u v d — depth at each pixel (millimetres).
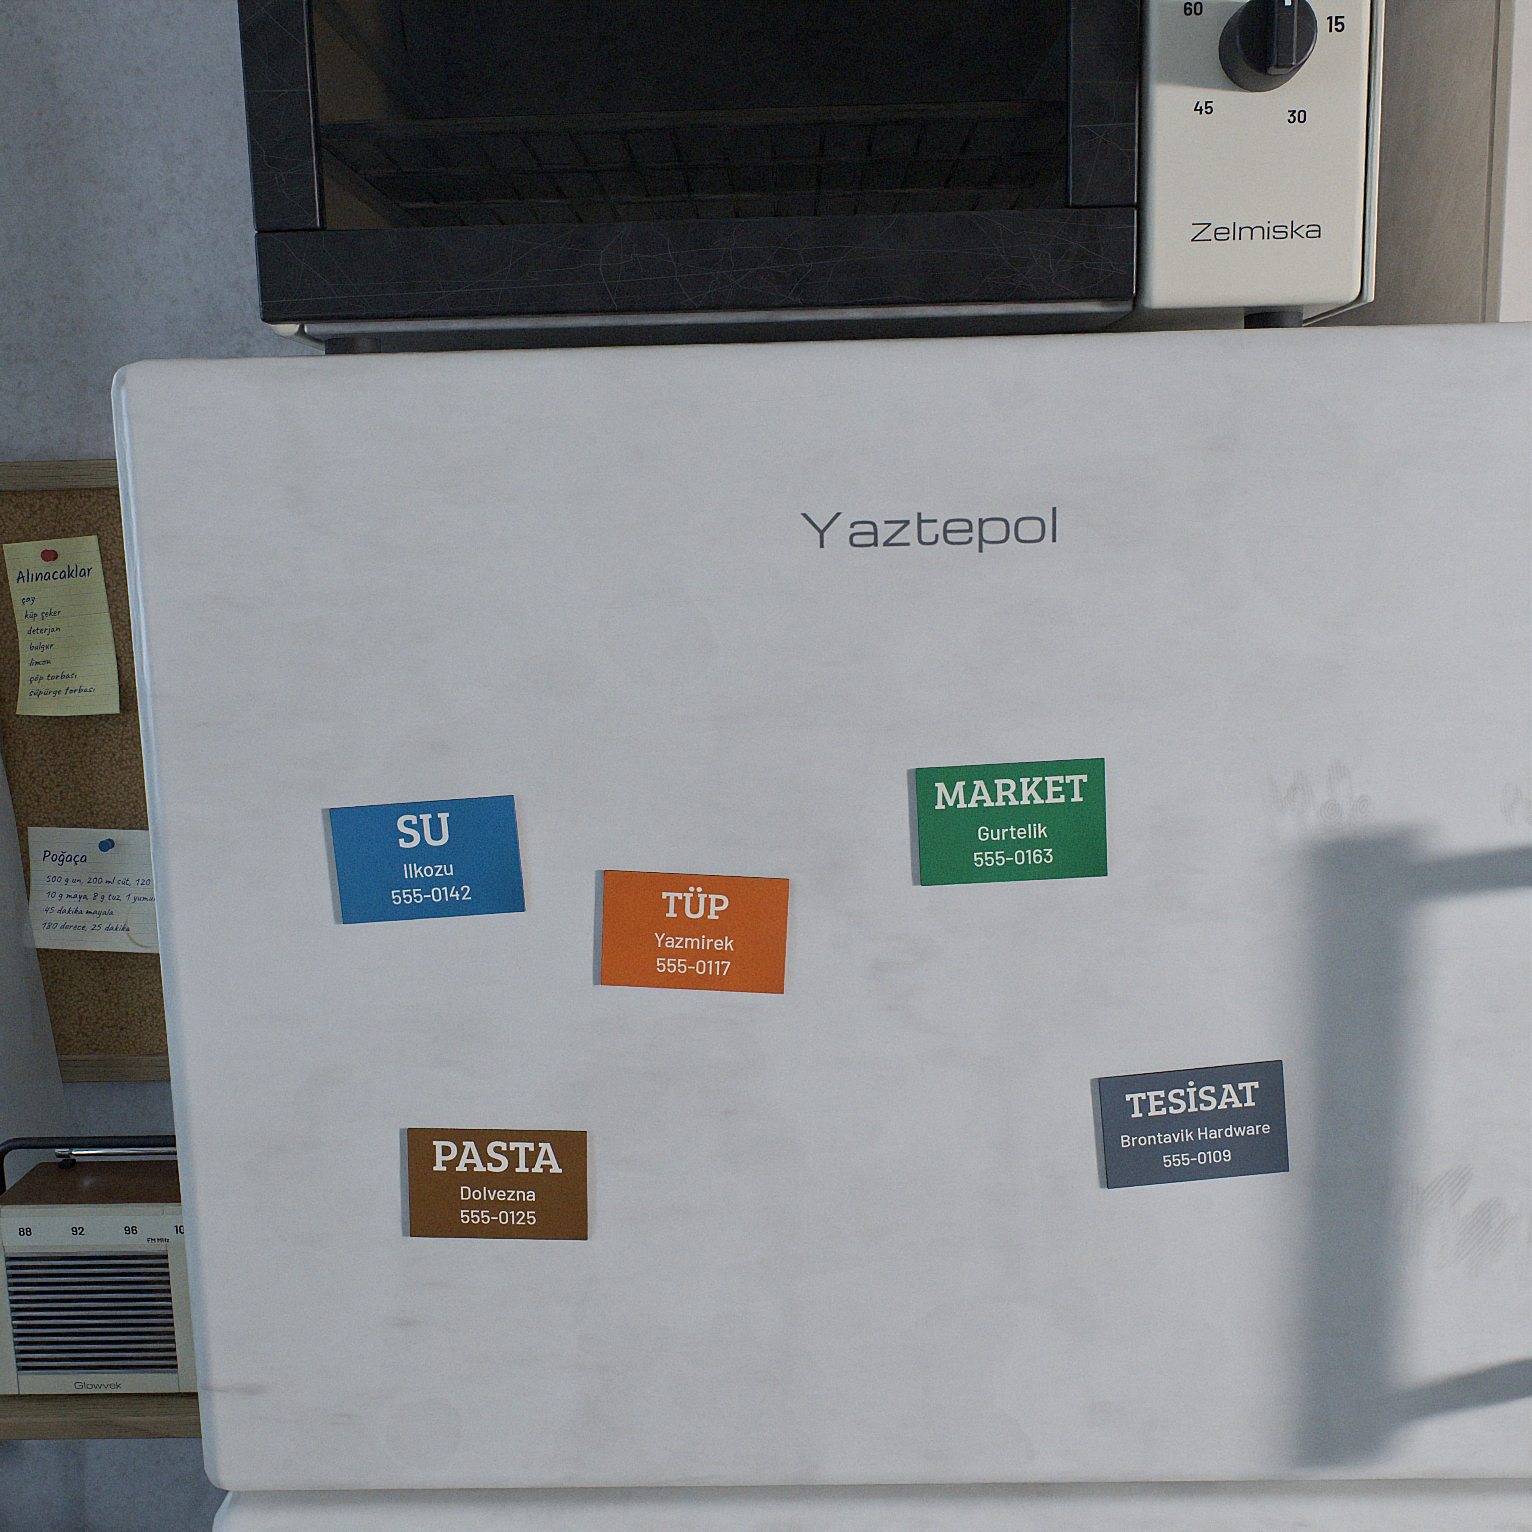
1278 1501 636
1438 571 568
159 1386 1158
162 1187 1169
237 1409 630
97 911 1258
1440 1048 596
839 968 596
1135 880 588
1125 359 559
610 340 710
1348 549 567
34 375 1206
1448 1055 596
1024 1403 623
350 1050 605
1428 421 560
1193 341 559
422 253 641
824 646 577
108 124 1176
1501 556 567
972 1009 597
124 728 1239
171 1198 1150
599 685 581
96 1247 1142
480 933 597
